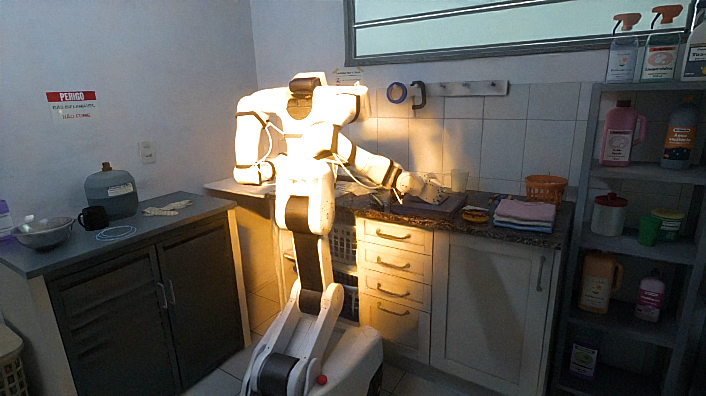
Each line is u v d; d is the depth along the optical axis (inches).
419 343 72.38
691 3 55.71
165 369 71.59
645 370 70.84
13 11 61.24
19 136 63.83
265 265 117.79
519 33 70.34
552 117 68.74
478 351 66.21
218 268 78.89
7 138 62.57
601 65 63.07
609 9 62.46
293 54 96.85
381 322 76.66
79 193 72.39
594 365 68.86
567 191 70.43
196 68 89.72
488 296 62.60
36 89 64.96
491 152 76.12
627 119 57.25
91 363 60.45
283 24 96.20
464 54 73.92
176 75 85.77
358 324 84.73
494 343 64.15
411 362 77.90
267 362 57.16
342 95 49.05
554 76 67.09
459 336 67.54
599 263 63.98
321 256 61.73
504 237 56.80
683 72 53.23
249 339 89.04
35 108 65.17
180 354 73.57
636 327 62.18
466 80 75.39
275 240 87.51
